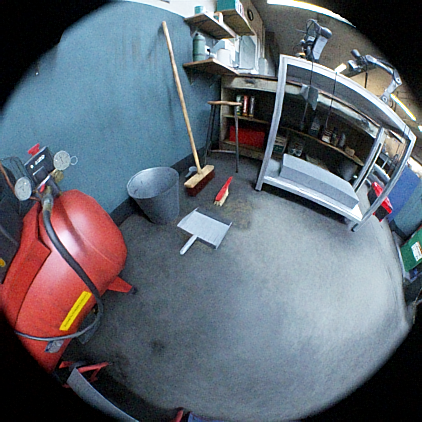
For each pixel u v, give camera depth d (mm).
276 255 624
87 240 218
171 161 975
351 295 367
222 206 868
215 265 597
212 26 296
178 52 426
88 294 204
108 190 586
